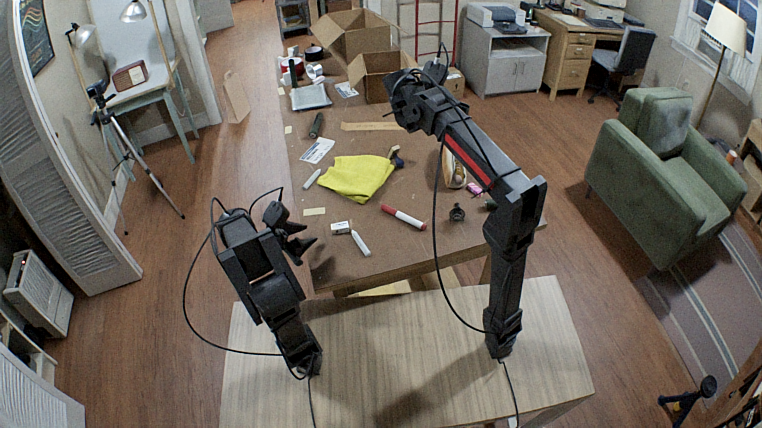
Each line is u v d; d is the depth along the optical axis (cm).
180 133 238.8
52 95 146.4
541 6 286.1
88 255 157.2
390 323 87.5
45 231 133.6
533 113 294.2
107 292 178.8
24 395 77.7
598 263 187.8
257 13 545.5
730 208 157.4
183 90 252.8
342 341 84.4
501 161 56.4
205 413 136.6
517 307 71.3
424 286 156.3
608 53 294.1
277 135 278.8
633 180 170.9
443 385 76.1
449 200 103.8
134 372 146.3
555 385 73.6
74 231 144.6
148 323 166.9
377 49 156.0
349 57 153.8
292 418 71.0
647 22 288.0
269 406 72.7
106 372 143.5
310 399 73.8
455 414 71.2
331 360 81.0
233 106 284.6
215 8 474.7
